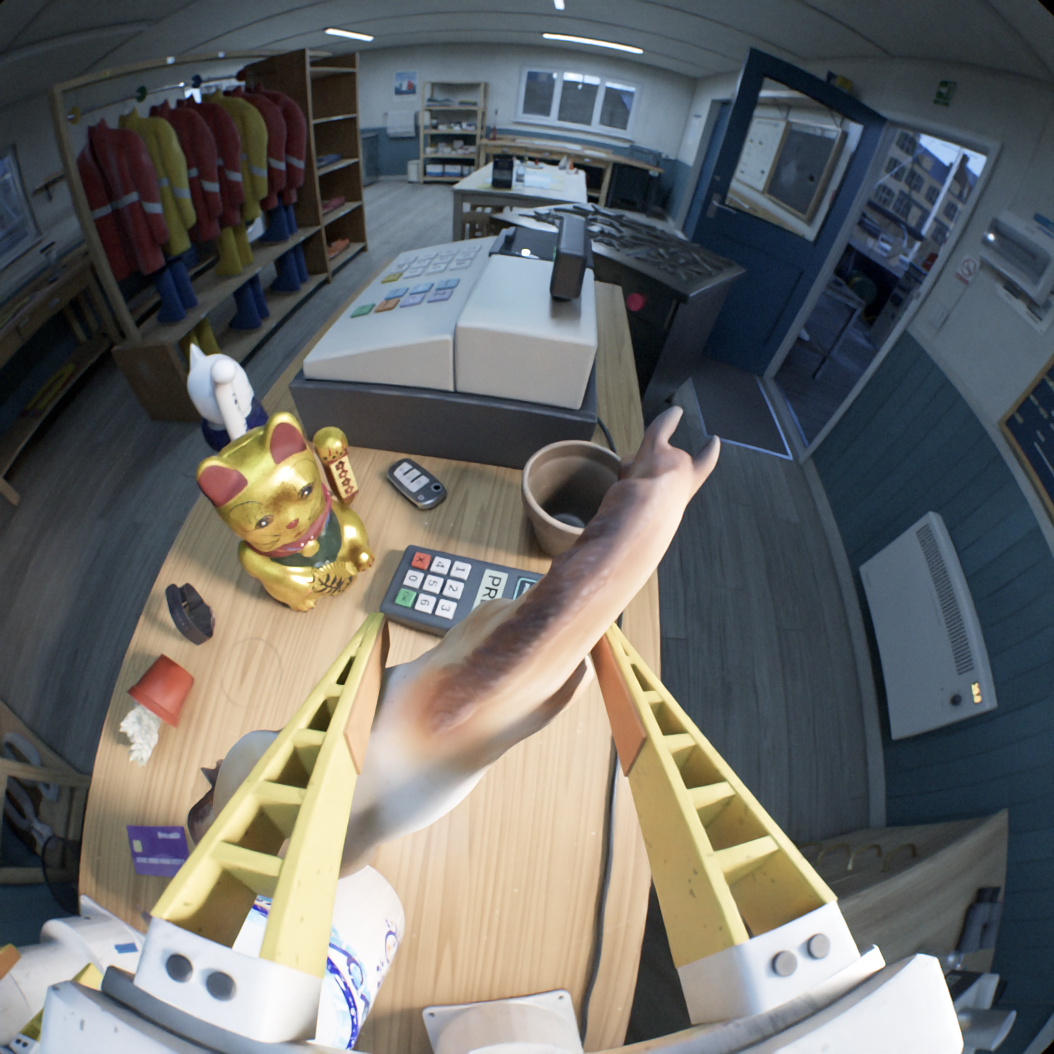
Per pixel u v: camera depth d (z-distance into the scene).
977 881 0.303
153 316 1.476
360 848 0.078
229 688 0.324
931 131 0.597
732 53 1.680
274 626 0.367
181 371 1.442
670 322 1.242
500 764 0.326
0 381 1.157
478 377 0.408
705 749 0.069
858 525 1.500
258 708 0.320
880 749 1.073
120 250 0.988
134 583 1.215
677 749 0.071
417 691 0.093
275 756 0.058
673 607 1.444
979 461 0.833
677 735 0.073
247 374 1.948
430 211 3.864
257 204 1.537
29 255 1.011
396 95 3.785
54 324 1.510
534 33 2.448
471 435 0.468
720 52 1.769
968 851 0.360
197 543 0.403
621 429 0.575
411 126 4.194
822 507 1.782
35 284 1.171
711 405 2.158
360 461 0.494
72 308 1.631
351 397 0.432
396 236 3.275
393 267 0.548
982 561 0.802
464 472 0.500
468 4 1.560
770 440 2.067
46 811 0.545
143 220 0.891
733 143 1.306
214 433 0.348
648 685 0.089
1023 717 0.500
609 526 0.079
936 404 1.033
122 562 1.250
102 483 1.443
